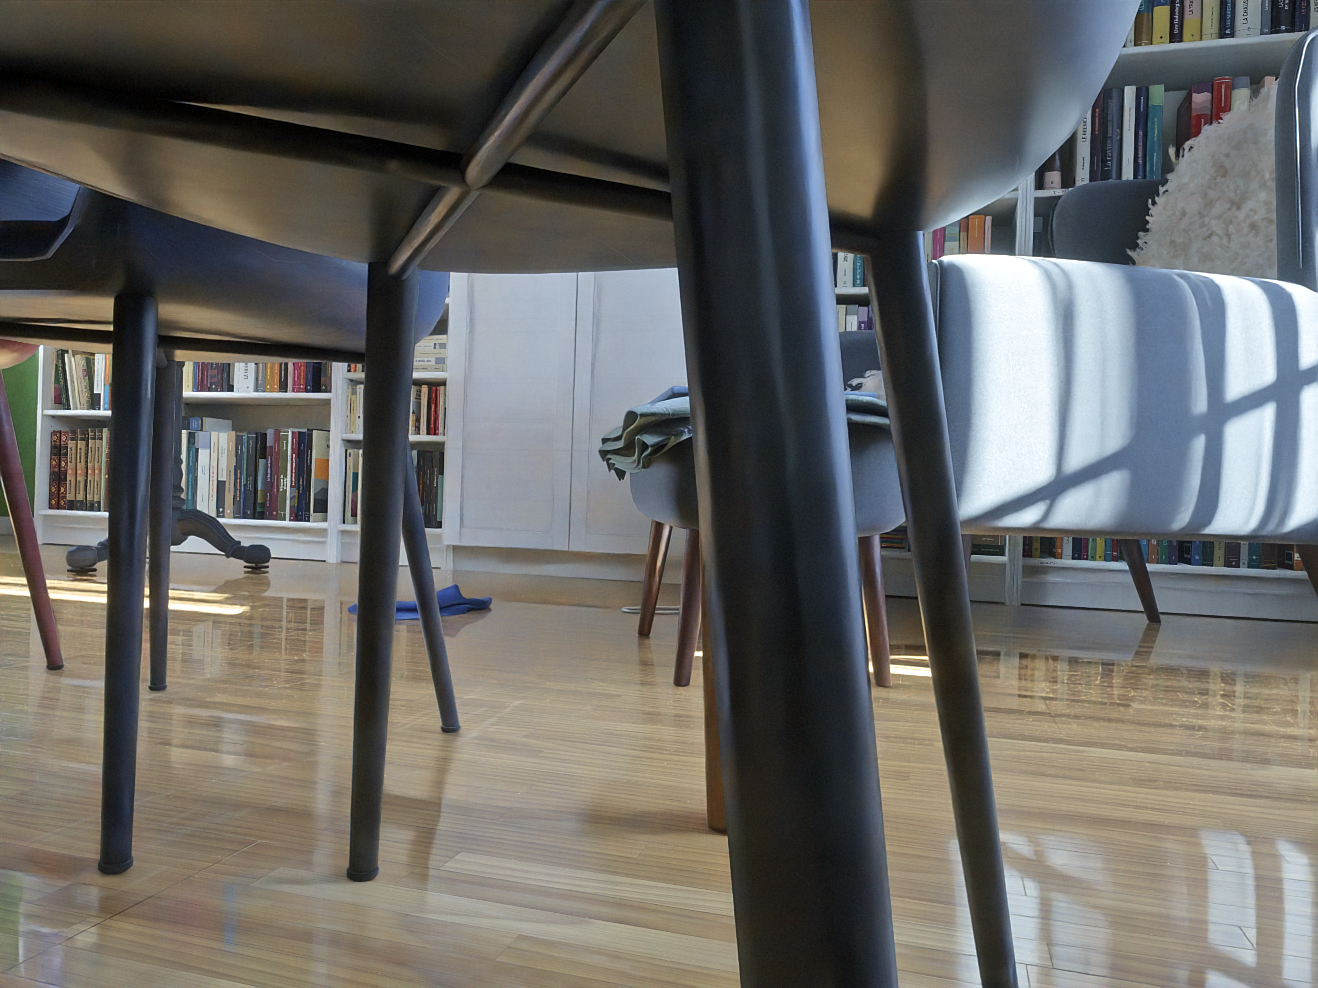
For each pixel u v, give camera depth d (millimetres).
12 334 861
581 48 254
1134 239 2162
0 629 1572
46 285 697
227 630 1635
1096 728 1137
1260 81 2475
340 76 311
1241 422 1444
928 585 479
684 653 1300
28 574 1262
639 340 2673
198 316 780
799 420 151
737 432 152
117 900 601
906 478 476
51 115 316
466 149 386
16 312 798
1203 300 1442
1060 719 1177
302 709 1104
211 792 809
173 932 562
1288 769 987
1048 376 1419
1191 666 1589
